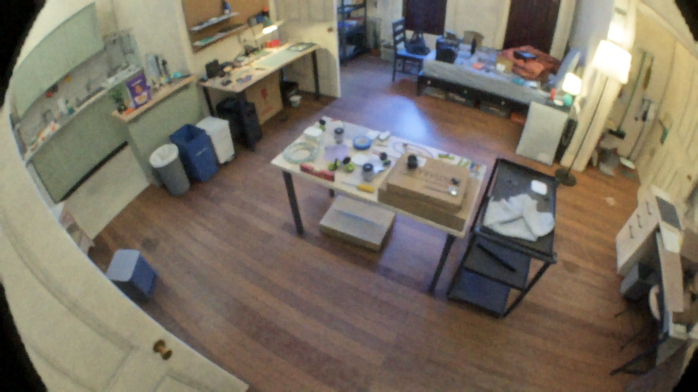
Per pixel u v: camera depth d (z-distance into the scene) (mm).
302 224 2484
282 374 1632
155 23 2503
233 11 2864
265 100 3482
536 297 1946
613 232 2315
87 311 553
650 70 2227
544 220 1447
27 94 1723
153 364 817
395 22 3822
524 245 1314
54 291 448
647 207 1681
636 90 2566
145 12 2457
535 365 1587
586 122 2586
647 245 1664
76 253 511
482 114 3744
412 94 4092
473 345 1742
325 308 1965
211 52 2887
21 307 303
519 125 3588
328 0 3084
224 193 2748
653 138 2599
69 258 490
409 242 2347
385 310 1952
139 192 2775
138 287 1799
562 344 1658
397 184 1503
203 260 2214
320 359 1712
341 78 4489
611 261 2090
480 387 1537
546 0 3544
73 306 511
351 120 3597
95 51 2581
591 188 2755
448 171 1571
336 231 2334
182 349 960
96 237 2320
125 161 3190
